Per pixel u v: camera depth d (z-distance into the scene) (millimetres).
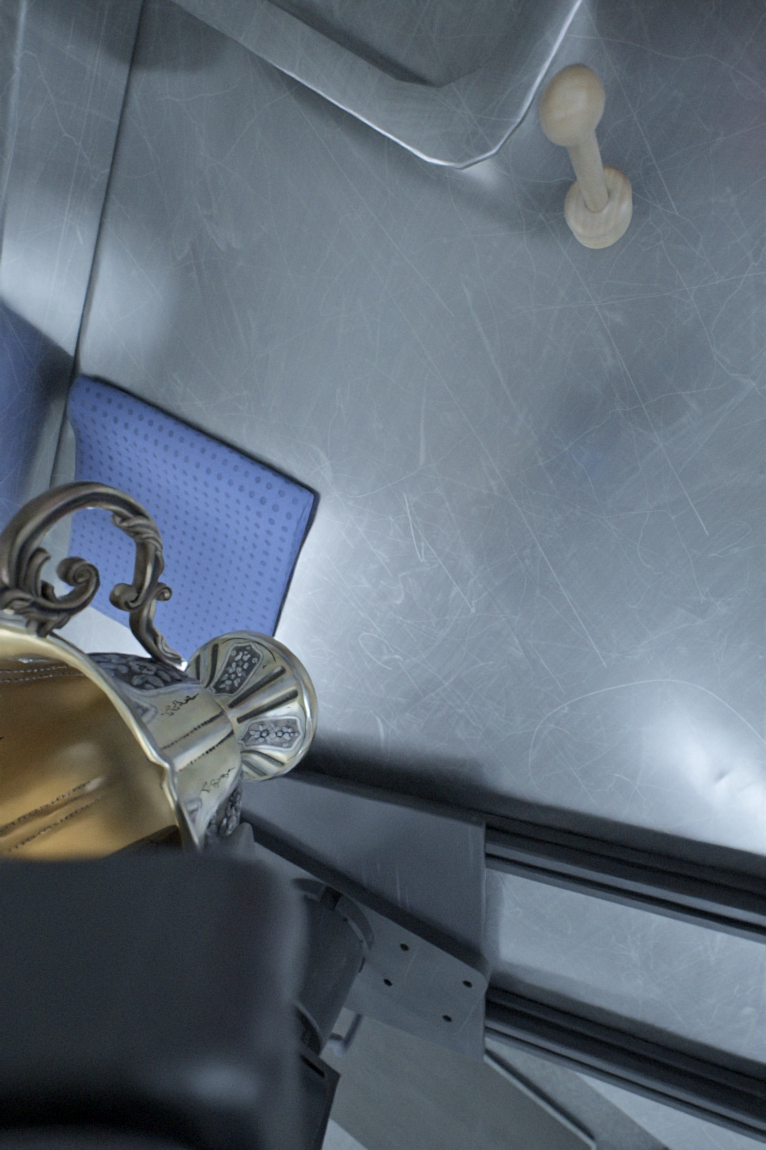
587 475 233
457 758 310
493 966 359
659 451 220
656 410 215
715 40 174
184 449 289
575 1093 1744
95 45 222
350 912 323
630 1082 324
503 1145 1621
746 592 227
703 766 260
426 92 150
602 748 275
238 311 262
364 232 230
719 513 220
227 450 286
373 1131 1505
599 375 218
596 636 256
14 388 284
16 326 265
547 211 205
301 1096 240
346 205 229
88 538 344
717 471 215
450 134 151
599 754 277
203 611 334
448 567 270
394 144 215
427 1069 1673
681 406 212
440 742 310
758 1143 332
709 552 226
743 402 204
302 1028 284
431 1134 1560
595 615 253
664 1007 320
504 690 284
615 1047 334
